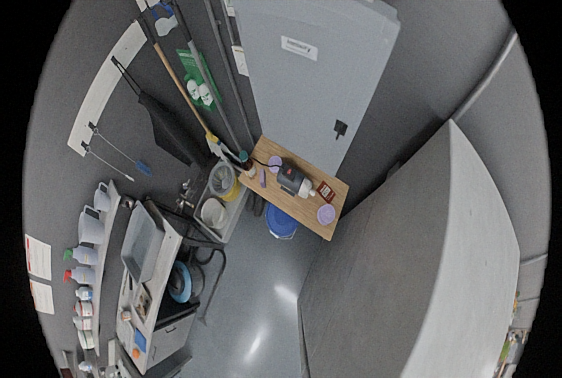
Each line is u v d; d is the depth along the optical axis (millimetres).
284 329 1628
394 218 405
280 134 684
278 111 563
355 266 562
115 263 815
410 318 196
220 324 1651
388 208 468
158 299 881
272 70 416
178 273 1374
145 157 927
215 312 1682
